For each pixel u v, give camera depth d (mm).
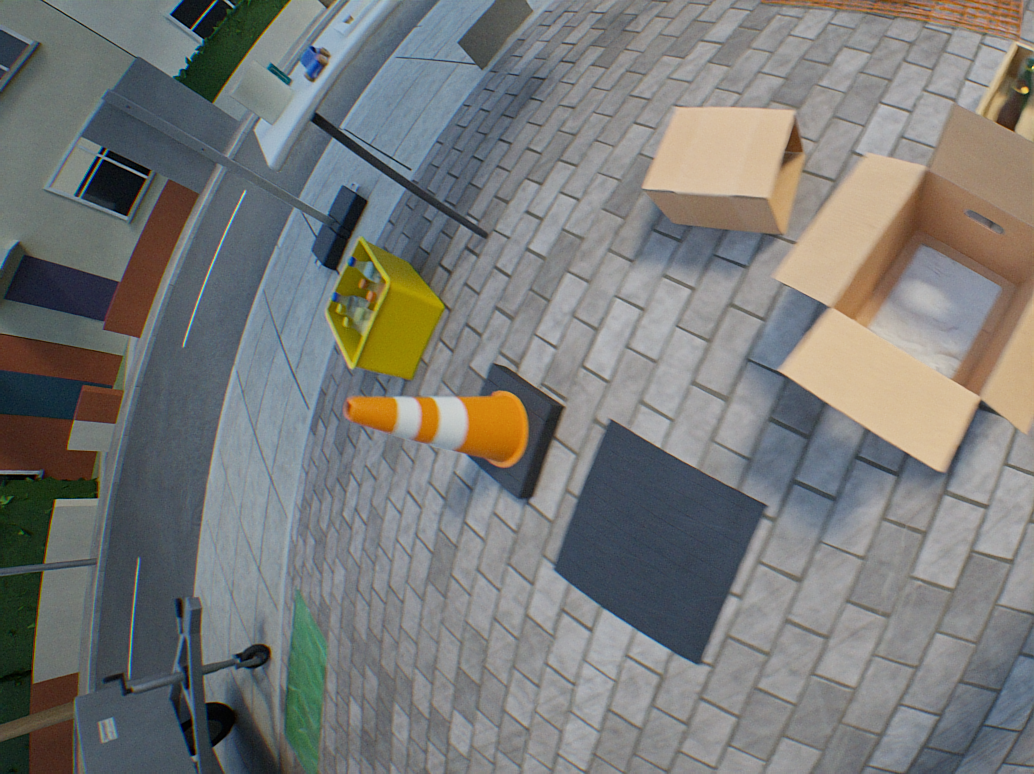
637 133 1174
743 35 1301
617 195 1106
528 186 1132
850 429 910
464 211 1118
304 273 1081
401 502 808
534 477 840
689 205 948
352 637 607
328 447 836
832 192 1091
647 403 929
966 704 708
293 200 825
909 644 761
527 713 641
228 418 803
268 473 755
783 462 890
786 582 807
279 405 866
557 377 945
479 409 733
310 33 2508
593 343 974
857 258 753
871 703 715
